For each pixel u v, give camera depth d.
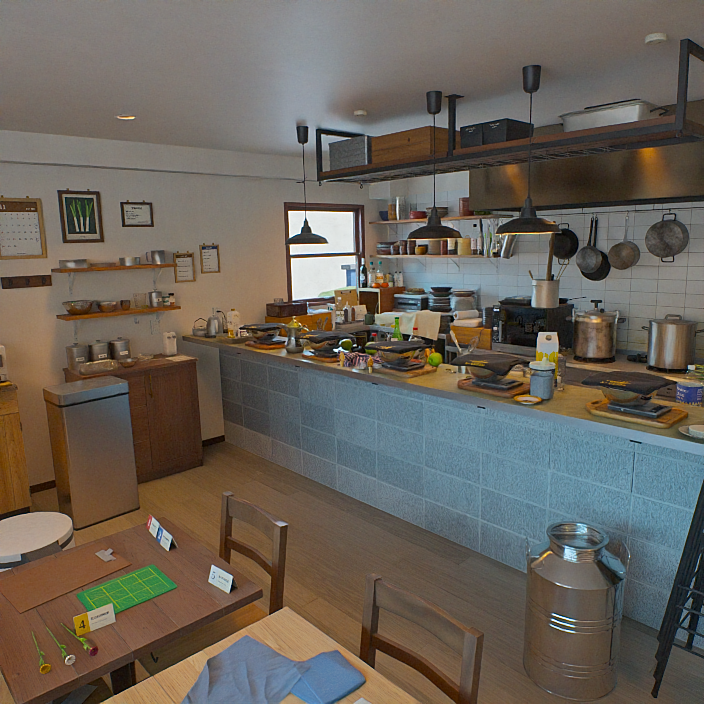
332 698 1.274
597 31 2.213
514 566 3.084
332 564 3.173
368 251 6.168
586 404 2.470
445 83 2.920
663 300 4.354
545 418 2.456
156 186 4.545
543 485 2.886
